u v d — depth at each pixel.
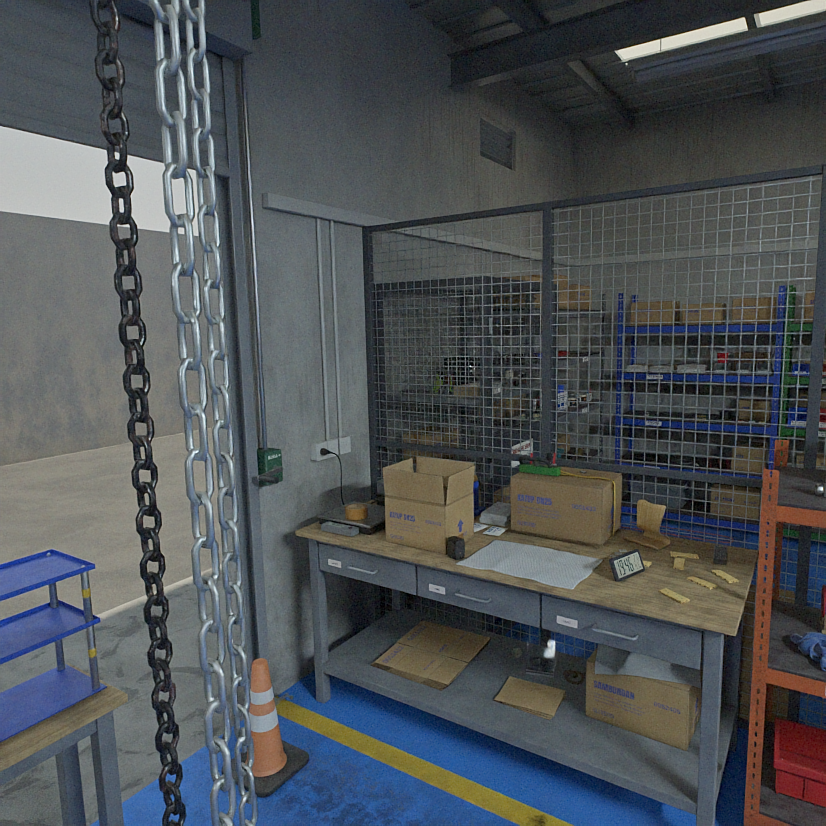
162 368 10.339
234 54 2.412
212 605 0.348
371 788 2.384
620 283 5.804
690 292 5.483
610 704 2.406
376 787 2.388
